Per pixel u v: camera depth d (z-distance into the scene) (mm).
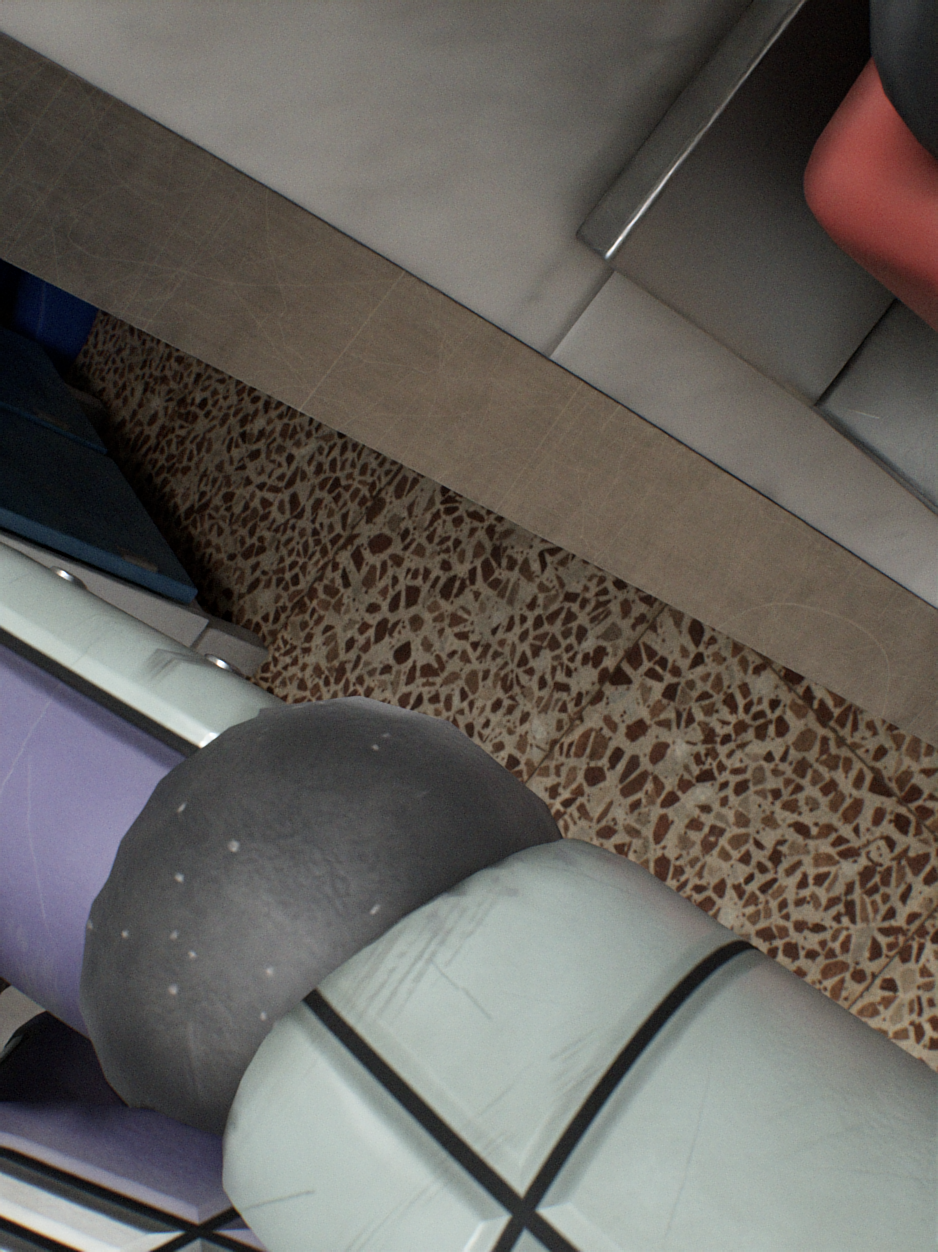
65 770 78
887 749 1445
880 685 538
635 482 444
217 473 2161
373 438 399
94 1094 152
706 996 67
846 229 279
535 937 69
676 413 439
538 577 1761
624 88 379
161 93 331
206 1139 72
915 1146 62
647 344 423
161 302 355
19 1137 71
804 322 416
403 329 387
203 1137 72
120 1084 76
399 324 385
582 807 1639
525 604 1762
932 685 552
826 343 424
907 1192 60
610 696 1656
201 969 72
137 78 327
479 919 69
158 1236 66
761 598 490
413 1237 61
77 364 2463
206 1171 70
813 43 372
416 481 1920
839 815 1457
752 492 465
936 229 262
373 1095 65
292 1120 66
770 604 493
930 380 414
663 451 442
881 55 236
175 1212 67
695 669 1601
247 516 2096
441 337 392
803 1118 62
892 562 511
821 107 383
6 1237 65
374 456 1978
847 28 373
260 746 76
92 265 343
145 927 73
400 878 72
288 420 2100
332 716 78
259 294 365
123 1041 74
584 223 387
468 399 406
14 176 325
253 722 79
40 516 1783
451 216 378
